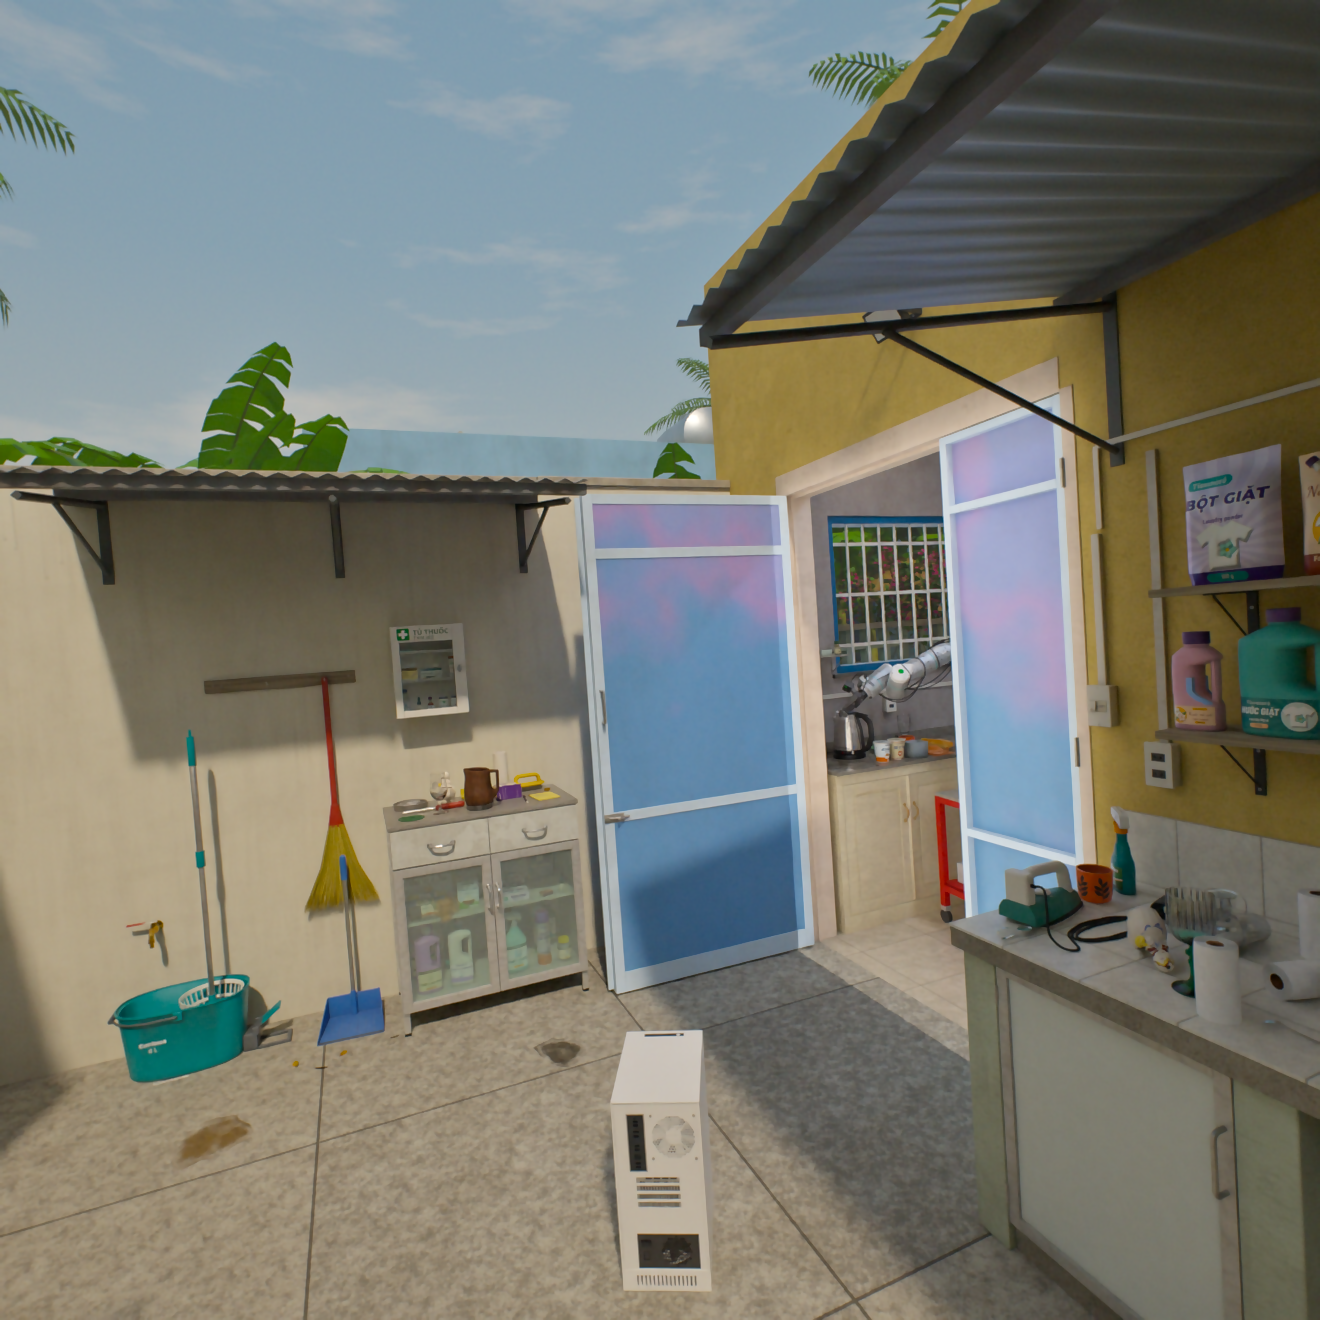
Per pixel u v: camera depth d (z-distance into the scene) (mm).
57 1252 2034
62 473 2358
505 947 3196
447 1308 1778
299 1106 2630
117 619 3044
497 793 3405
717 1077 2633
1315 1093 1178
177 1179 2294
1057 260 1797
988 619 2568
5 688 2904
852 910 3801
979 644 2613
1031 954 1688
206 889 3166
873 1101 2442
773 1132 2324
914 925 3836
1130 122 1205
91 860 3010
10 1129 2610
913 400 2777
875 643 4593
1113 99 1105
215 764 3178
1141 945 1601
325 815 3344
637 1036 2067
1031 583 2396
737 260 3875
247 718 3225
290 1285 1874
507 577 3660
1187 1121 1409
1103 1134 1577
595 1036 2964
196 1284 1897
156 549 3096
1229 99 1195
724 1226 1968
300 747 3305
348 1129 2482
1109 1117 1561
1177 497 1928
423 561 3507
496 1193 2143
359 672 3399
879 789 3867
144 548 3080
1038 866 1868
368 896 3363
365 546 3409
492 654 3632
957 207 1371
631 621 3307
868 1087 2518
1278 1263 1273
